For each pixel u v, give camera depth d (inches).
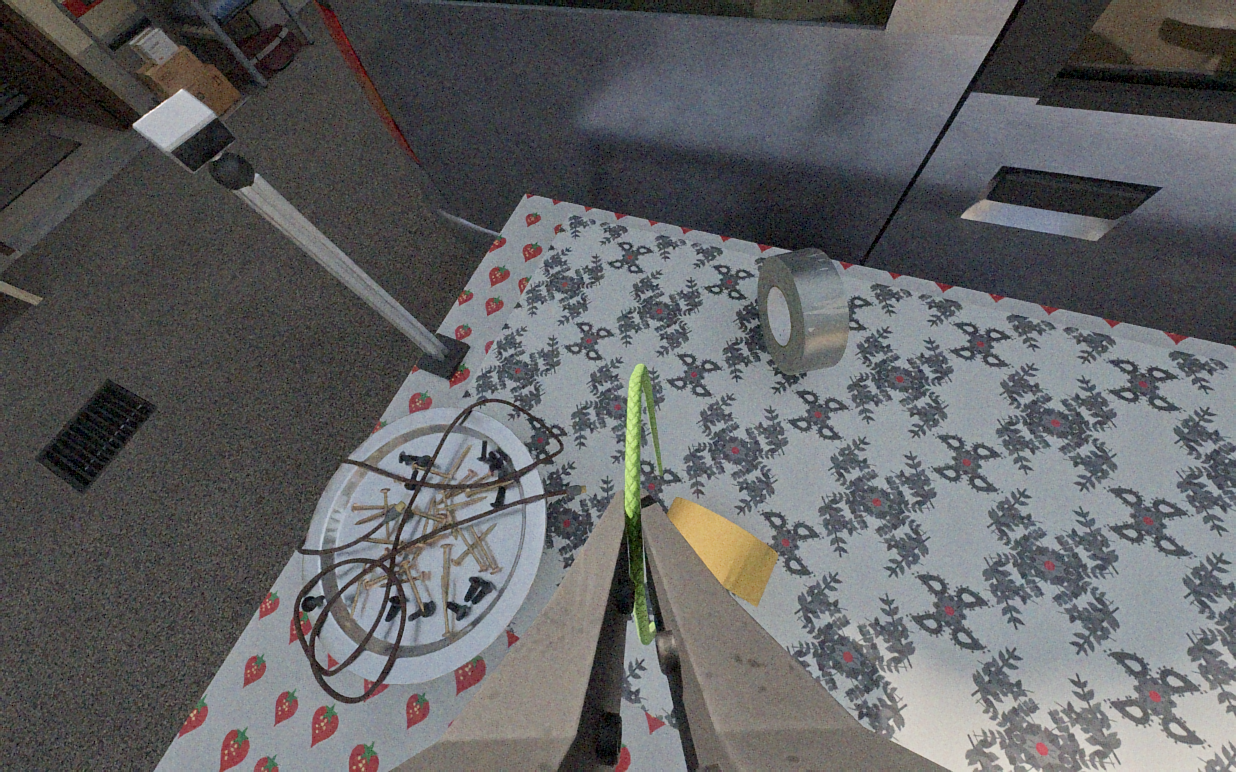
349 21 28.21
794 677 2.04
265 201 13.29
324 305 74.06
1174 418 17.41
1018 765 13.89
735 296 23.01
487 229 43.63
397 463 17.80
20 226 99.72
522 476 16.20
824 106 20.40
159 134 10.80
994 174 19.83
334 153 92.96
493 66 26.02
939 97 18.31
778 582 17.08
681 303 23.34
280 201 13.68
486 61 25.92
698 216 29.60
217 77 104.17
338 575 16.19
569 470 20.33
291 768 16.99
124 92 101.03
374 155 90.42
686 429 20.31
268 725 17.76
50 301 86.11
